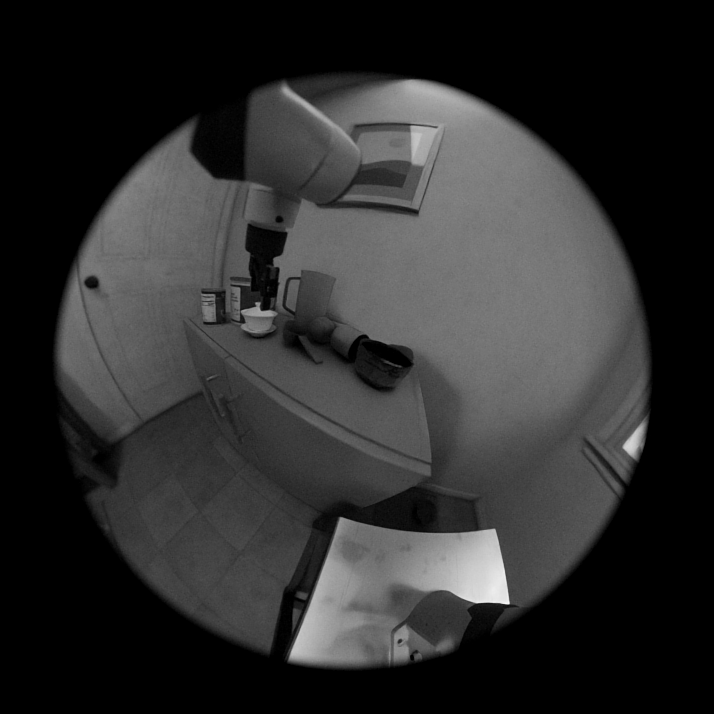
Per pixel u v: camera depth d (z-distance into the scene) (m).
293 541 0.356
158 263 0.240
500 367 0.362
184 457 0.417
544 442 0.328
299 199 0.117
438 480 0.688
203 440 0.567
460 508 0.608
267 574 0.183
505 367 0.353
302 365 0.266
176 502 0.222
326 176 0.065
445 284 0.348
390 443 0.165
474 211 0.198
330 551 0.122
